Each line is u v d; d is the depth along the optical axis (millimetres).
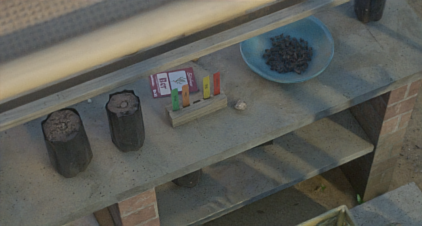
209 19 555
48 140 2106
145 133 2312
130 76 1918
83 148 2164
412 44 2486
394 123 2730
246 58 2370
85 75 1840
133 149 2268
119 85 1922
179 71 2426
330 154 2794
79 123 2133
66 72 532
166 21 544
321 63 2385
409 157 3218
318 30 2444
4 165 2256
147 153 2277
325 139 2827
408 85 2575
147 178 2236
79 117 2145
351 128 2851
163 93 2383
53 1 564
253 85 2403
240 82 2408
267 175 2750
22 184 2224
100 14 561
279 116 2344
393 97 2591
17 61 523
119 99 2170
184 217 2665
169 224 2651
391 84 2419
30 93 1805
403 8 2564
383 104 2636
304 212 3086
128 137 2214
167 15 544
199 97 2327
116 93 2187
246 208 3097
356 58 2457
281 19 2011
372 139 2813
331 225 2629
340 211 2552
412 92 2621
